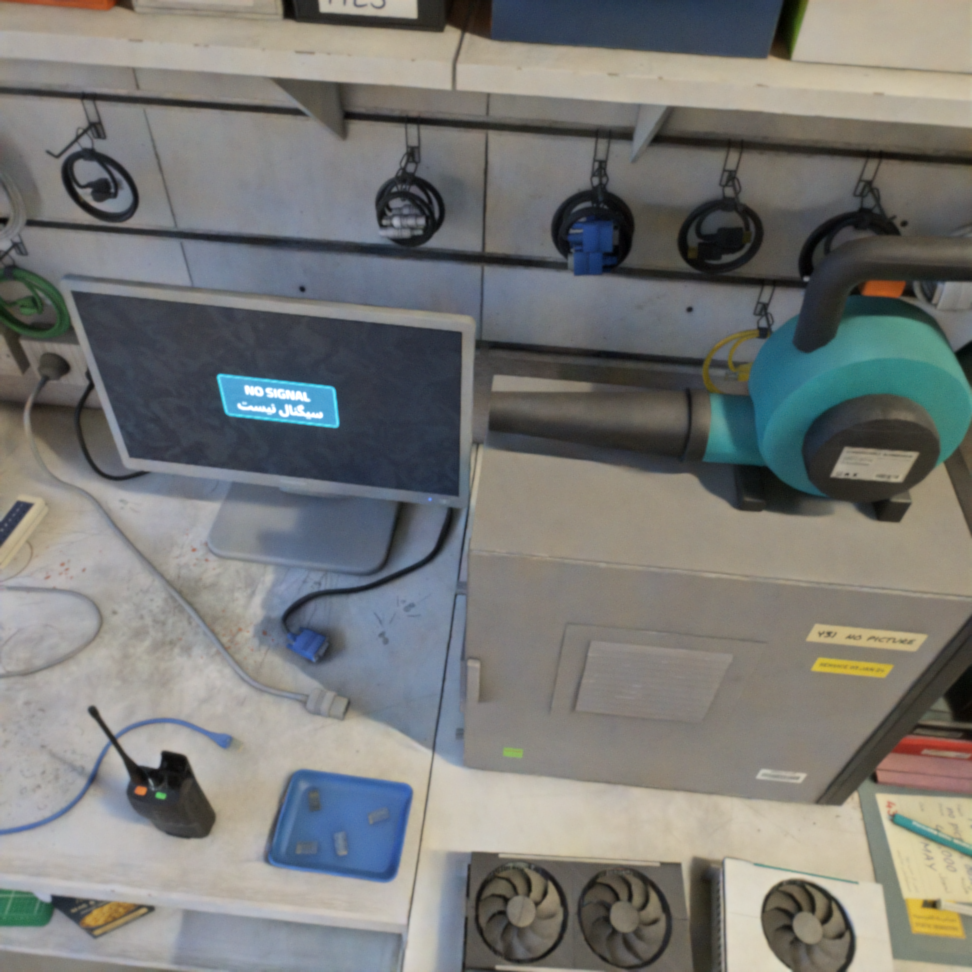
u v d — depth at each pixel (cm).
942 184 86.7
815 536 63.3
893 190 87.7
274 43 56.3
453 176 91.1
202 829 82.8
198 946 144.0
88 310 89.5
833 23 54.9
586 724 79.6
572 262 88.0
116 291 87.4
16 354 116.0
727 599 62.6
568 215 88.3
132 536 110.1
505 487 65.7
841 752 79.0
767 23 55.3
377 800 87.5
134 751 90.6
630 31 56.5
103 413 125.4
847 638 64.8
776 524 64.0
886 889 83.3
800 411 58.3
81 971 153.2
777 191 88.9
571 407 63.6
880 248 51.9
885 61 56.3
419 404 92.7
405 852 84.4
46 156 93.9
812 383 56.6
